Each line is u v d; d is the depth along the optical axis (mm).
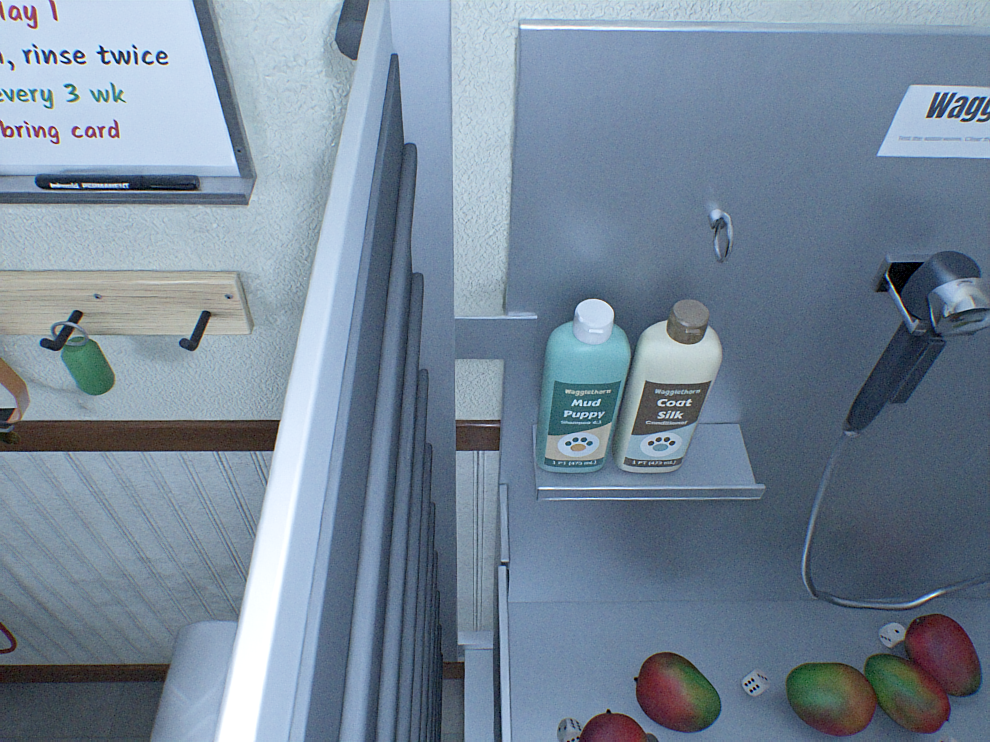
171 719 155
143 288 769
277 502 188
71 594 1353
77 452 1020
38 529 1175
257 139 664
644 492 788
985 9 588
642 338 693
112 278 765
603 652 1177
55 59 594
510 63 615
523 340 749
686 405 723
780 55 534
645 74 544
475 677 1103
